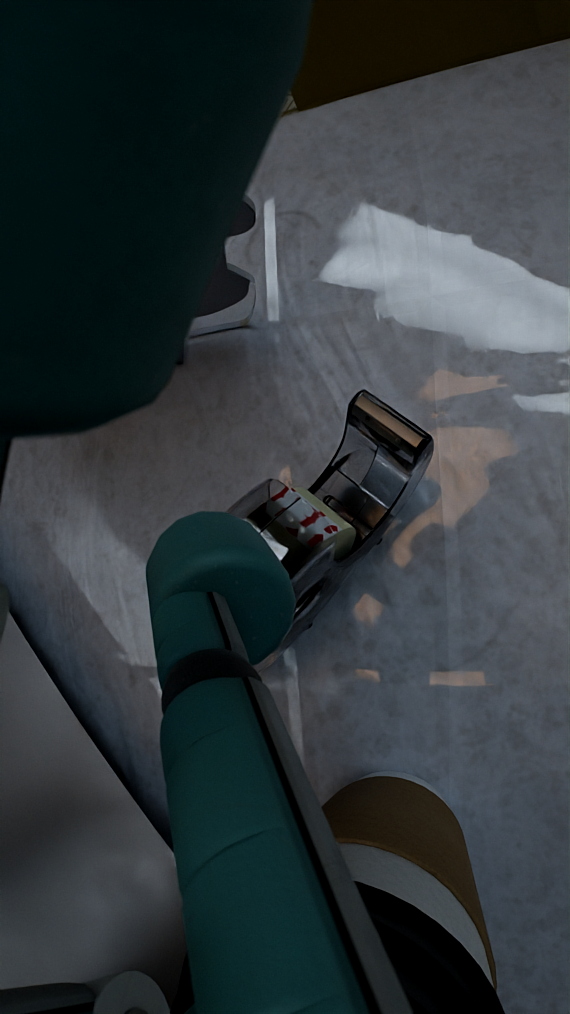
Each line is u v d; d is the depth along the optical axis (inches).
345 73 22.75
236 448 8.25
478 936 3.73
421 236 7.57
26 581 9.49
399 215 7.72
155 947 5.36
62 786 6.27
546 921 6.02
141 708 8.38
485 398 7.04
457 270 7.33
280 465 7.97
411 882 3.71
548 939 5.99
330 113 8.34
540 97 7.11
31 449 9.77
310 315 8.06
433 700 6.87
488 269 7.17
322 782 7.26
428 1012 2.74
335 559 6.30
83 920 5.04
